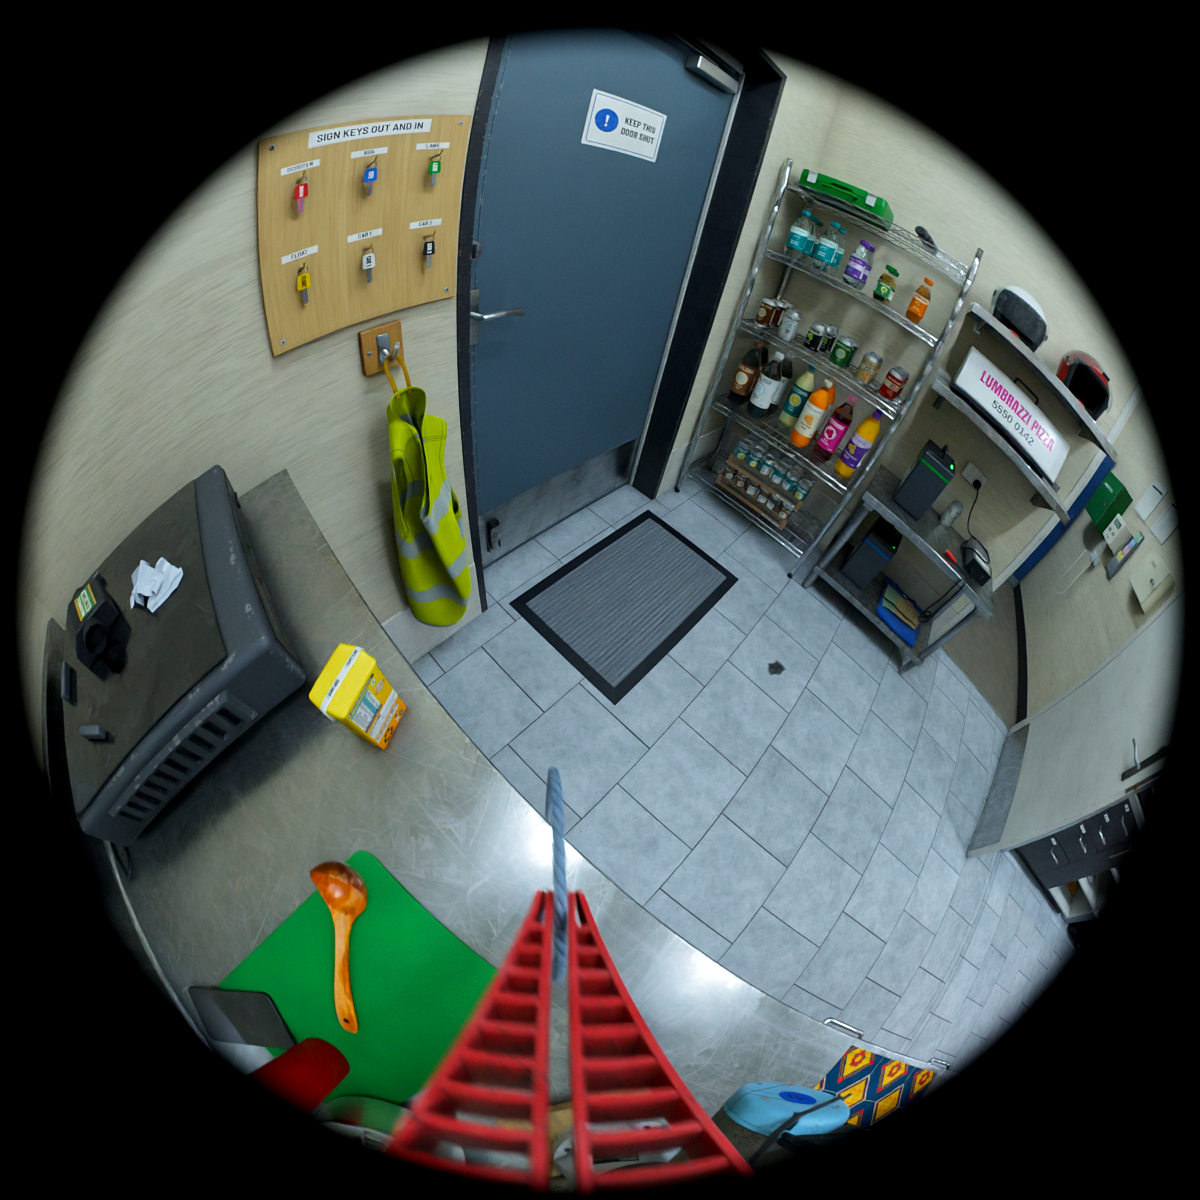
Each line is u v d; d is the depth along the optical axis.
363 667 0.289
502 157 0.452
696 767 1.287
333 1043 0.152
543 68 0.235
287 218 0.234
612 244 0.859
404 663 0.404
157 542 0.298
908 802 1.277
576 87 0.318
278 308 0.349
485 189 0.511
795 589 1.821
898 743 1.432
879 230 0.808
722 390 1.716
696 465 2.112
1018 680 1.800
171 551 0.297
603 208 0.729
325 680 0.275
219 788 0.275
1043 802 0.830
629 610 1.594
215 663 0.251
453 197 0.397
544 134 0.436
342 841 0.291
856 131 0.458
